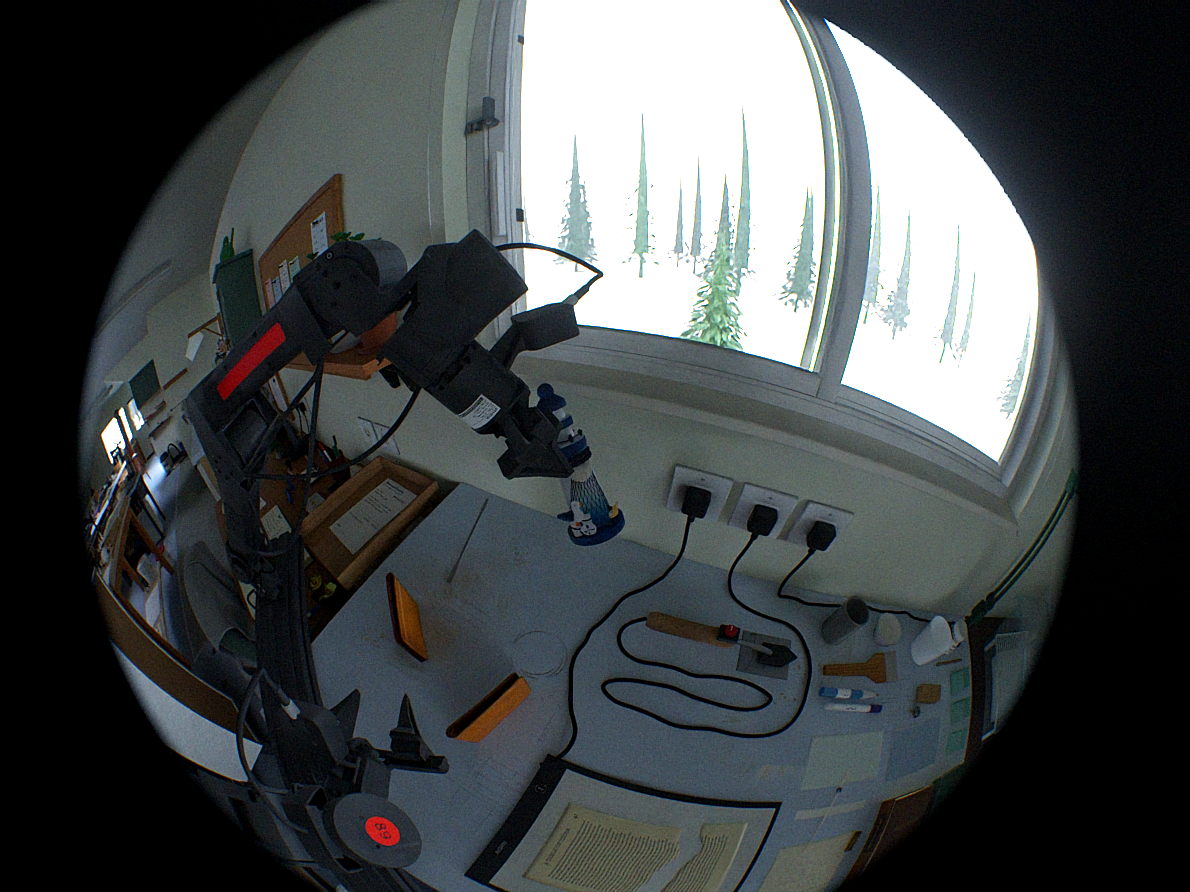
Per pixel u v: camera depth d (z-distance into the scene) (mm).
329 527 602
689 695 326
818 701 275
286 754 146
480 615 435
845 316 259
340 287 143
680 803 202
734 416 334
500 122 263
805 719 259
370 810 71
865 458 272
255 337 145
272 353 159
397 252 181
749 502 395
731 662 360
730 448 375
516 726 303
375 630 390
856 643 329
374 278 153
